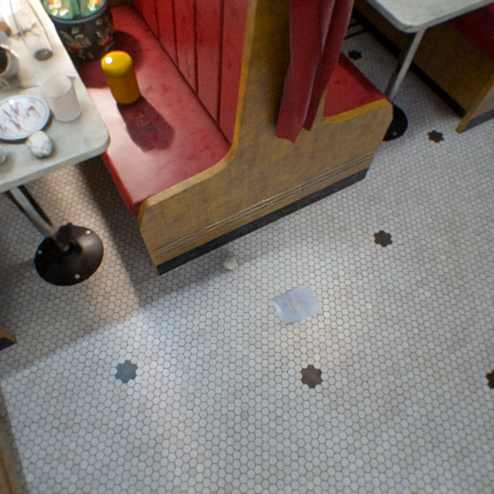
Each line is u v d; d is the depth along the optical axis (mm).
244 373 1557
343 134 1526
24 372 1553
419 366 1574
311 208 1895
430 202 1915
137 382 1539
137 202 1351
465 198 1927
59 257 1709
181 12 1349
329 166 1682
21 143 1091
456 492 1386
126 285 1716
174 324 1641
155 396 1517
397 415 1494
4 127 1109
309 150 1499
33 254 1777
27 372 1553
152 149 1450
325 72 1074
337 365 1573
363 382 1546
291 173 1573
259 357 1585
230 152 1313
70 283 1707
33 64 1229
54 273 1717
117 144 1459
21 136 1078
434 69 2116
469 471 1414
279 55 1042
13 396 1514
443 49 2019
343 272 1750
